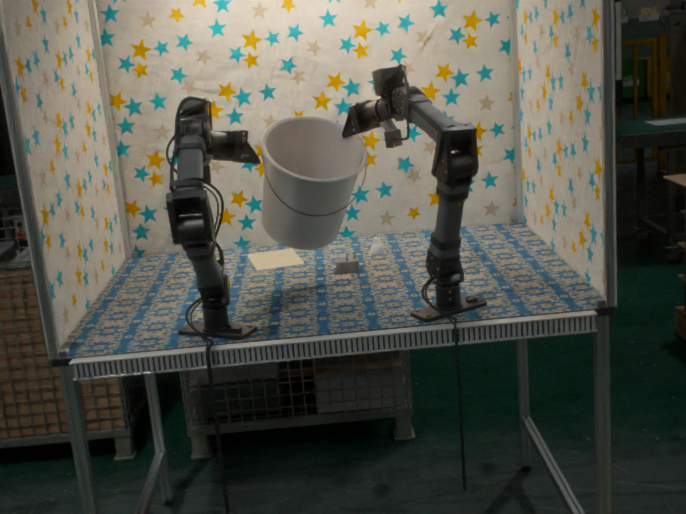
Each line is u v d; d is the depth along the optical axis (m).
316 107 2.999
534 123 2.828
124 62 2.939
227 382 3.568
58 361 2.175
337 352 2.167
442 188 2.139
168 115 2.986
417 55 2.971
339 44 2.953
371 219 3.098
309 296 2.488
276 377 3.547
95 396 3.619
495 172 3.076
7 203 5.346
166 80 2.958
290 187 2.329
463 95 3.009
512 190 3.093
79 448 2.250
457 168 2.094
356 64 2.970
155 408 3.189
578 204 2.426
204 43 2.935
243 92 2.977
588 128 2.276
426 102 2.206
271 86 2.976
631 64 13.522
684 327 4.386
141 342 2.236
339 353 2.167
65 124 2.487
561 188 2.582
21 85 2.139
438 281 2.255
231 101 2.983
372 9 2.930
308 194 2.331
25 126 2.141
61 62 2.504
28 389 3.604
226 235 3.091
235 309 2.431
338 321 2.265
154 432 3.211
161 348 2.182
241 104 2.987
